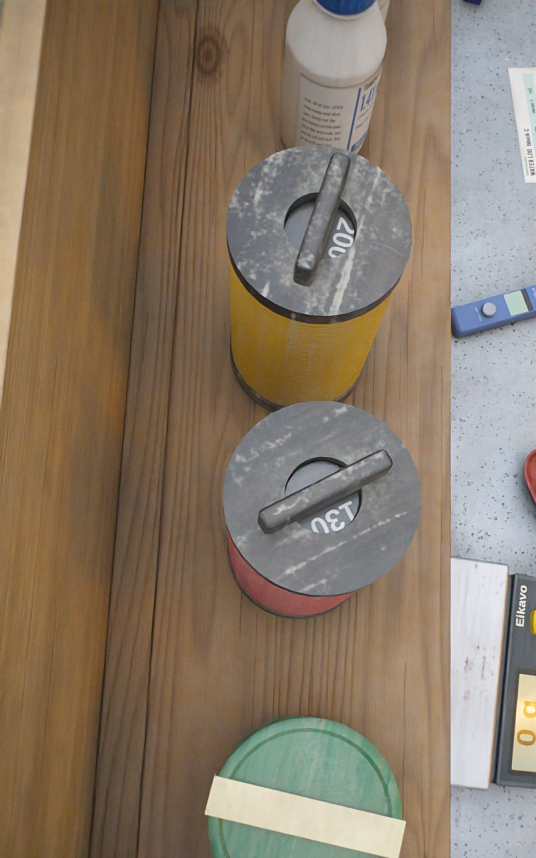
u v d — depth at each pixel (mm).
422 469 557
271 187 408
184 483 540
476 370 994
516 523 961
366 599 536
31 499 322
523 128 1065
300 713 518
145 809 499
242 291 421
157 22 605
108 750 503
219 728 512
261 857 445
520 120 1066
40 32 305
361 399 563
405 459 389
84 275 399
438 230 593
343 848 450
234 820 445
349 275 402
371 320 435
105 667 513
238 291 428
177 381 553
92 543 455
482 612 875
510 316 991
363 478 367
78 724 440
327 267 401
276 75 605
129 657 515
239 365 528
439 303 582
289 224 411
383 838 451
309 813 450
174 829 498
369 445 387
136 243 560
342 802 454
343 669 526
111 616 519
